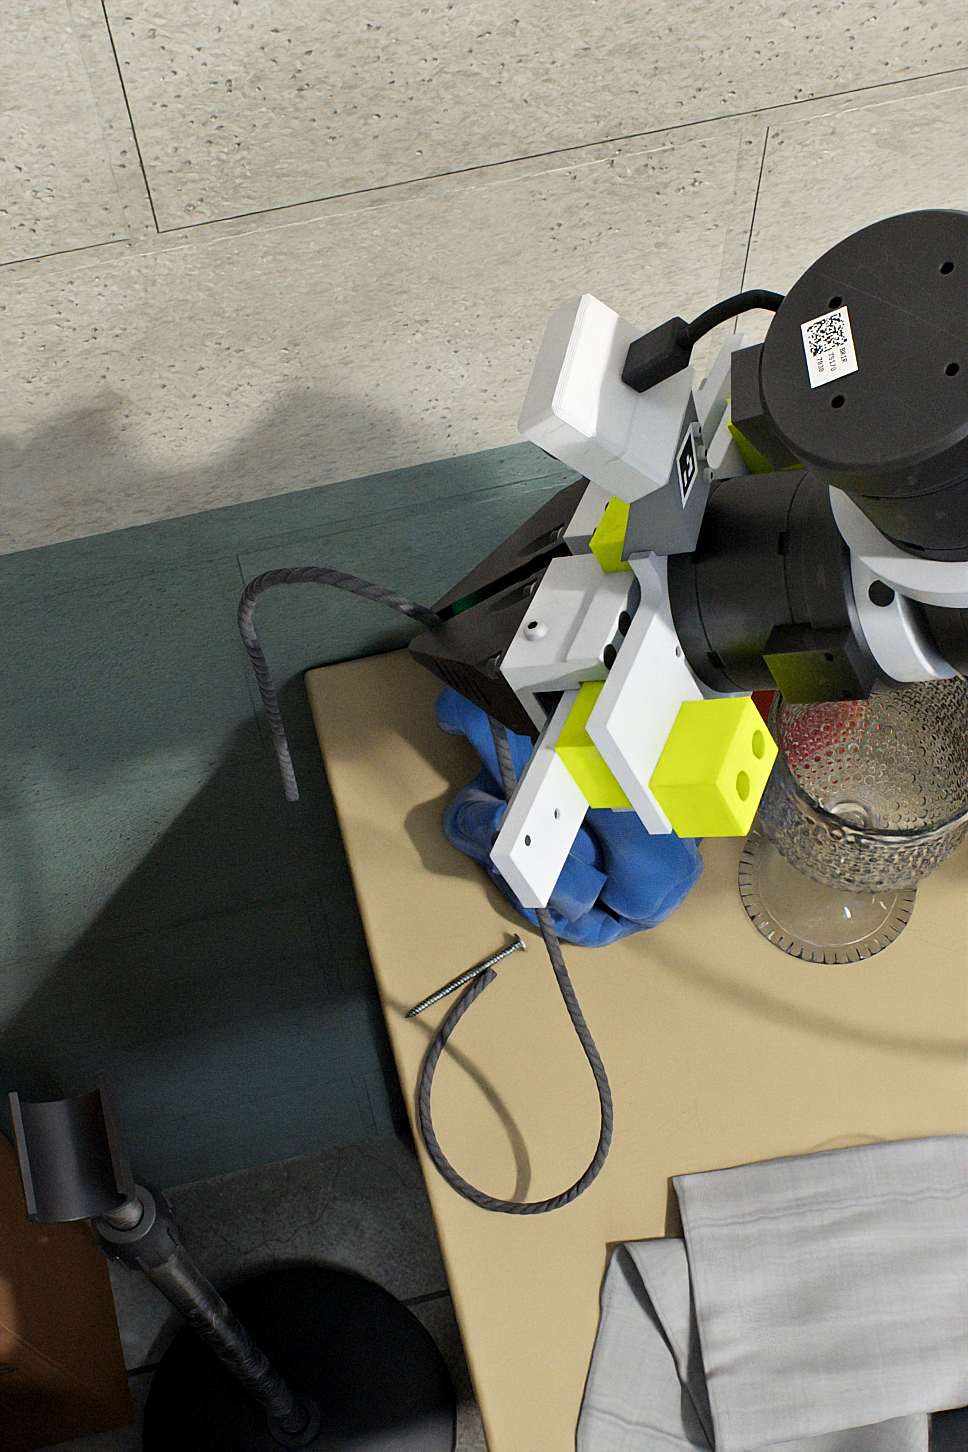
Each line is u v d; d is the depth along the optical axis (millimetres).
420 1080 898
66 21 590
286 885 1223
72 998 1305
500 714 591
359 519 872
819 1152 882
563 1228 873
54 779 1022
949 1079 897
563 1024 908
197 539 855
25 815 1050
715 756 530
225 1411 1677
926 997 912
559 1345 854
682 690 551
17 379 731
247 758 1054
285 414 790
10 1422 1553
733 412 457
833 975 916
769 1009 910
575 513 590
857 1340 833
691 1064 900
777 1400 824
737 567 536
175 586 885
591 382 496
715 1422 821
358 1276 1752
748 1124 890
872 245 451
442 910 928
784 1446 834
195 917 1233
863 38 679
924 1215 863
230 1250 1761
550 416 490
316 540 879
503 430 838
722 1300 846
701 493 539
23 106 615
